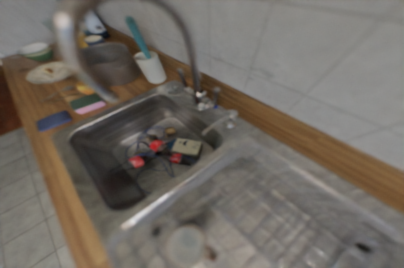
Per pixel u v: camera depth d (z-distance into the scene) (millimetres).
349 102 242
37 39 791
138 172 519
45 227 1018
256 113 426
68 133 426
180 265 195
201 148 534
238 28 279
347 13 170
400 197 288
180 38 431
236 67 362
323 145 337
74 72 181
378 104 216
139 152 530
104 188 351
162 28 457
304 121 342
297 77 272
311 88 269
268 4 217
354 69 205
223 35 316
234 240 264
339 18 177
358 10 163
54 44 816
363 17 164
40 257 922
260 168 341
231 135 392
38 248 950
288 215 283
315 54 223
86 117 464
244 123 413
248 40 284
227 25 290
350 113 254
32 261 912
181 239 243
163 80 548
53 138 416
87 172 355
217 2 269
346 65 207
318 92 265
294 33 222
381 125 235
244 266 227
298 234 247
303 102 304
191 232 249
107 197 332
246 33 275
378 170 285
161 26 452
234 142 379
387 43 166
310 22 199
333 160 339
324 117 296
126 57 496
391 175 273
